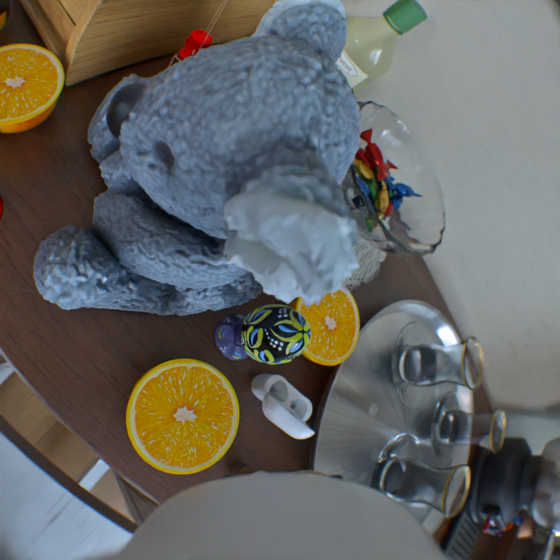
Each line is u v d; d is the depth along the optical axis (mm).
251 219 89
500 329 490
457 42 284
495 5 231
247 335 210
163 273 176
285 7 110
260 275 112
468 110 330
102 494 785
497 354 524
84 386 187
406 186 332
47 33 181
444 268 494
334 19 114
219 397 206
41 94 161
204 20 247
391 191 335
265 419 266
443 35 288
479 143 346
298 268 95
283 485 61
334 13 112
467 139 353
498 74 280
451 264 481
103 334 203
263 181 93
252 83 91
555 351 437
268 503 53
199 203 118
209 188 111
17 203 177
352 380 333
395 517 53
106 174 185
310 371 306
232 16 268
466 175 383
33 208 185
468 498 455
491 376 563
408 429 379
